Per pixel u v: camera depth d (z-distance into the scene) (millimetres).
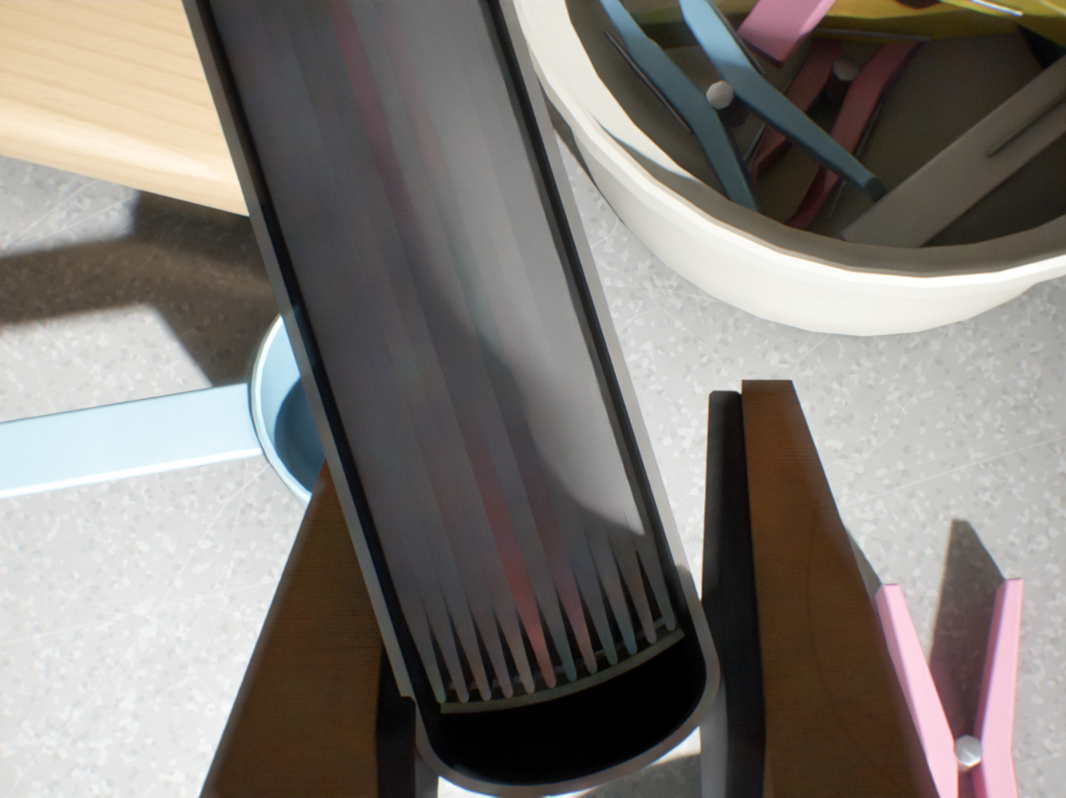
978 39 563
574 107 485
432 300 161
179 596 533
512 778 161
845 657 161
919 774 153
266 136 160
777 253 479
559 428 161
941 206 527
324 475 175
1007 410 547
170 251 551
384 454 161
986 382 548
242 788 152
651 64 534
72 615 532
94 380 544
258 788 152
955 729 530
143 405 513
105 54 524
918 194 527
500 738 175
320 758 154
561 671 170
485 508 161
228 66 161
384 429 161
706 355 548
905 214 526
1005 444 545
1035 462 544
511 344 161
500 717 183
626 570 161
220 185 522
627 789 526
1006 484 543
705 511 187
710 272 533
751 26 538
